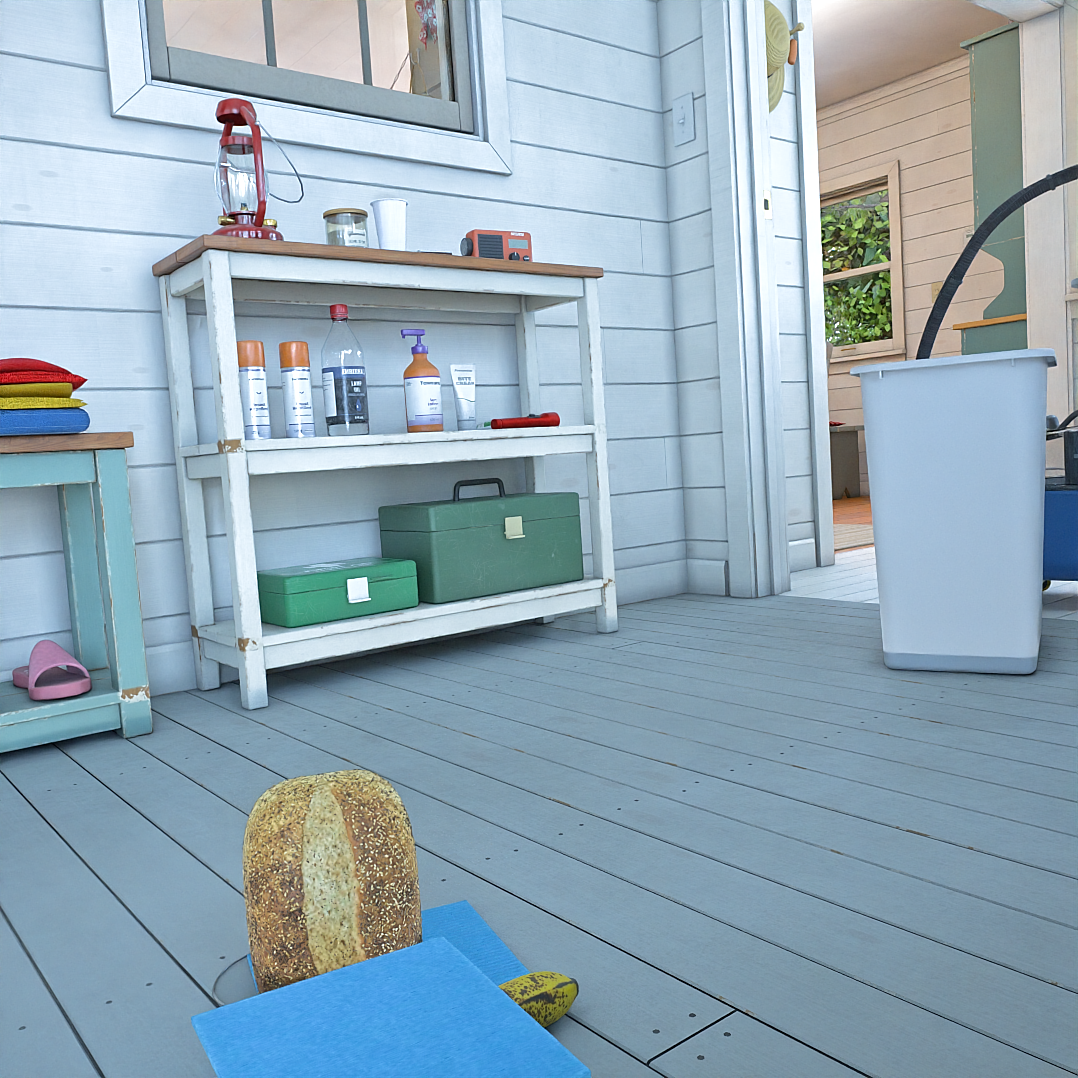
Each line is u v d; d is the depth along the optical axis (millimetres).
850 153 6280
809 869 913
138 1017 737
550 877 933
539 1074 574
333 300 1997
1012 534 1540
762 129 2488
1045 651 1720
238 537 1652
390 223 1837
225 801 1225
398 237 1846
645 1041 665
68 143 1734
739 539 2524
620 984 738
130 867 1024
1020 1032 648
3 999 776
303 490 2016
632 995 722
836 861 927
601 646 2024
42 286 1714
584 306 2111
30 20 1693
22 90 1688
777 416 2548
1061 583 2432
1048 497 2043
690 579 2677
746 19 2431
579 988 737
